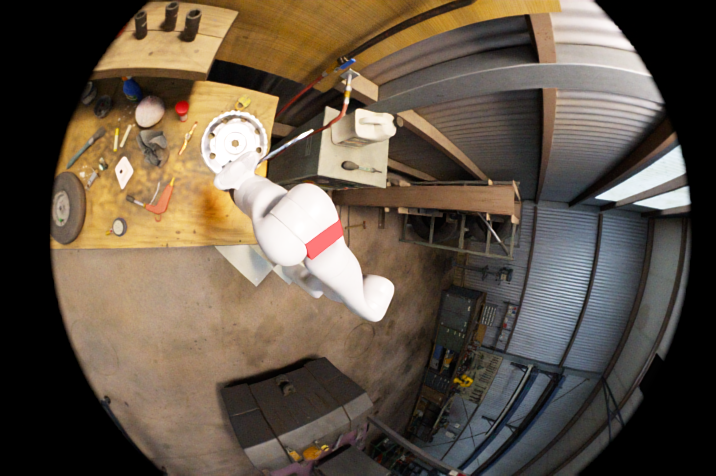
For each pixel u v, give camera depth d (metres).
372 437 3.452
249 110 0.660
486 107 0.861
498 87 0.551
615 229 2.126
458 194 1.157
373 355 2.912
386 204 1.563
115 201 0.317
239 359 1.434
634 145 0.437
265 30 0.333
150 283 0.888
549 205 3.233
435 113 1.071
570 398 2.186
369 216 2.495
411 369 4.081
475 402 4.001
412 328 3.713
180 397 0.901
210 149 0.563
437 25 0.328
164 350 0.905
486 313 4.058
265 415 0.962
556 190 2.261
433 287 4.119
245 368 1.471
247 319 1.515
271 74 0.696
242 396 1.080
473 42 0.451
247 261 1.496
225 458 1.009
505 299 4.016
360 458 0.997
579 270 2.774
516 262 3.876
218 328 1.311
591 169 1.107
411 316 3.599
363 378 2.811
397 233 2.947
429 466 4.600
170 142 0.456
